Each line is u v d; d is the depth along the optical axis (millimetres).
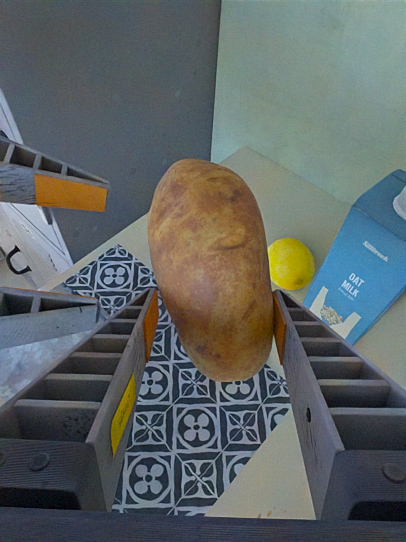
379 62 427
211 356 152
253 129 623
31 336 135
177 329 163
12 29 346
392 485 74
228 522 64
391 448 98
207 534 62
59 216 535
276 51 509
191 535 62
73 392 111
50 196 174
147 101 529
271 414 395
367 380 106
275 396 406
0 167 160
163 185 172
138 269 497
